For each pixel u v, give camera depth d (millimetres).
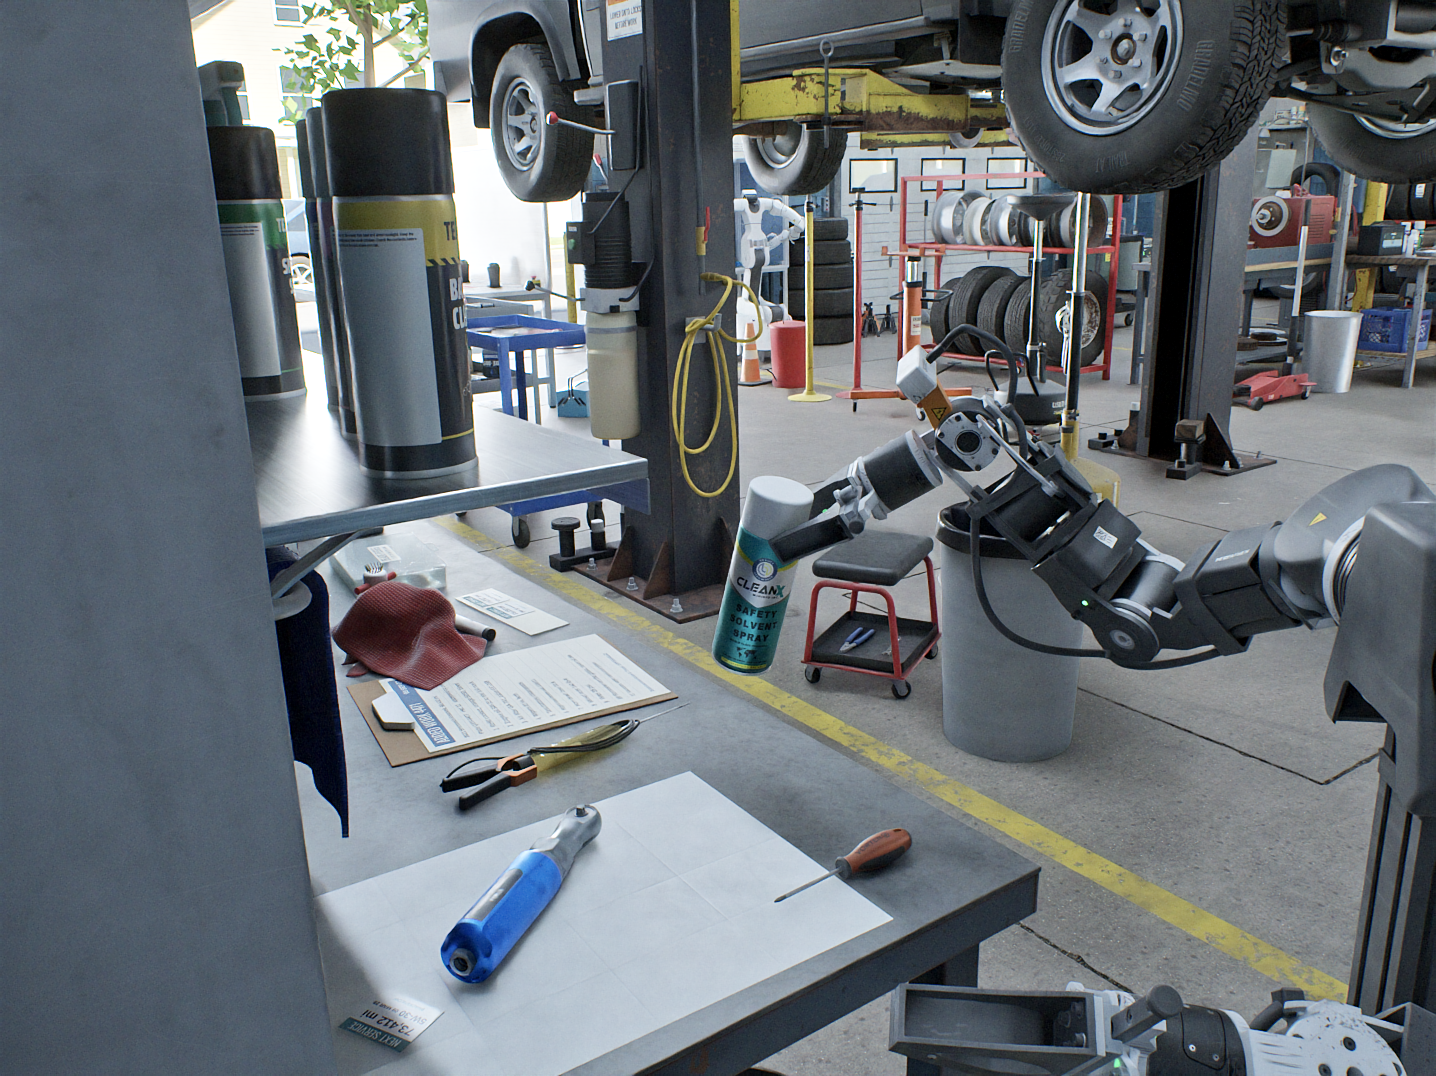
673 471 4096
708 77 3840
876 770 2964
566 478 641
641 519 4319
